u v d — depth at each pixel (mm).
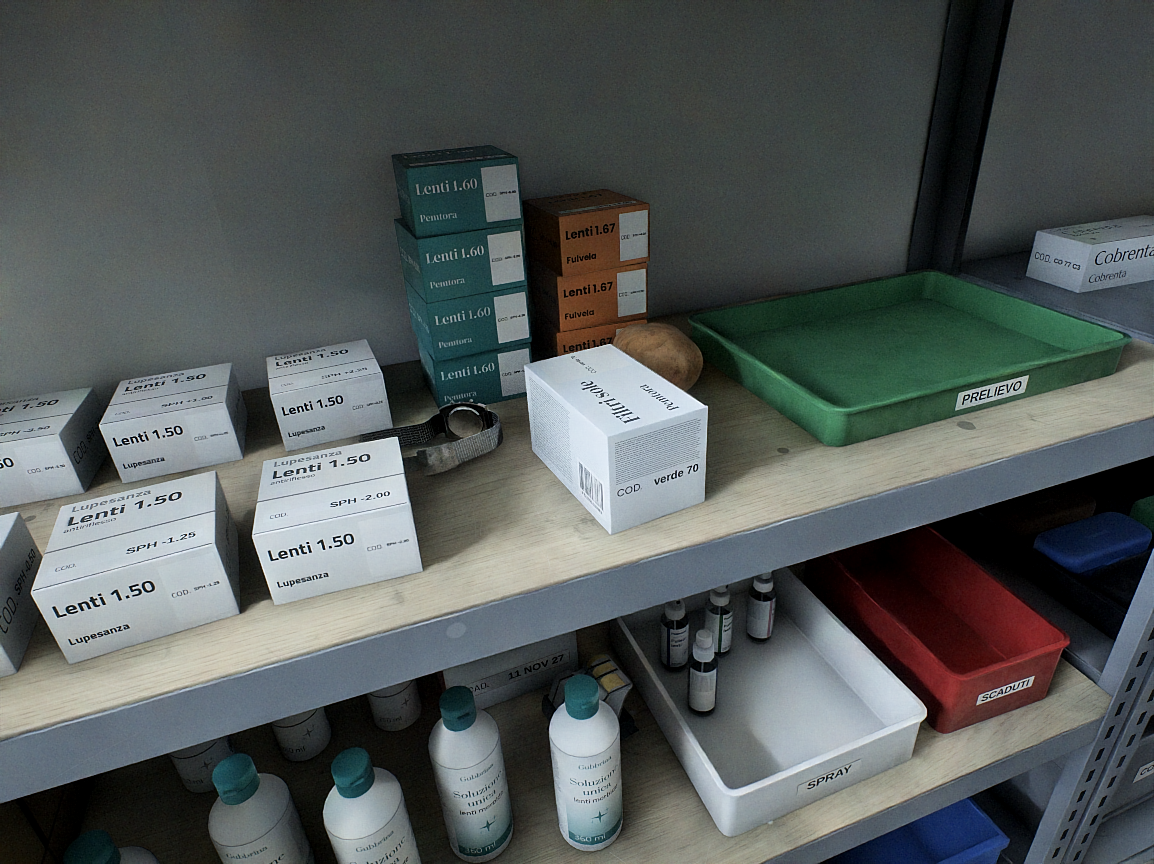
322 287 698
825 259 888
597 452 458
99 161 594
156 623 406
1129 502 1131
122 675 388
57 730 363
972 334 732
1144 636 739
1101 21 876
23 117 565
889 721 791
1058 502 1061
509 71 672
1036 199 964
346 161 657
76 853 520
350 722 840
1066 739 789
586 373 521
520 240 598
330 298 705
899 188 880
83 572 384
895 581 999
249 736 830
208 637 410
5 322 621
